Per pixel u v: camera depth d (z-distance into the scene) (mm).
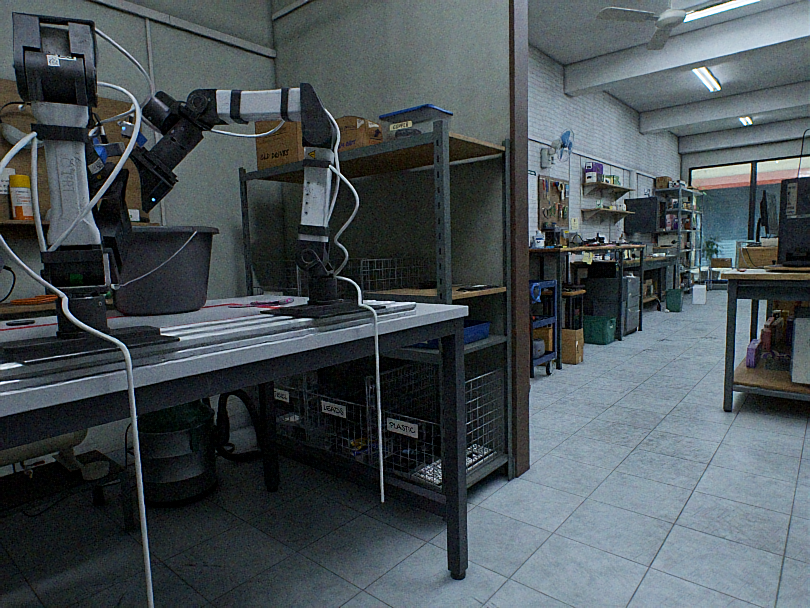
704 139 9579
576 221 6241
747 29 4641
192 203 2541
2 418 620
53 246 713
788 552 1547
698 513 1785
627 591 1396
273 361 923
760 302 7717
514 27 1906
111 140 2230
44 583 1510
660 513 1792
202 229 1411
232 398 2764
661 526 1710
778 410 2830
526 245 2062
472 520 1785
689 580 1433
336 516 1841
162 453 1916
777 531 1660
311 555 1608
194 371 797
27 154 2004
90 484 1680
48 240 721
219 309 1514
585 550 1589
